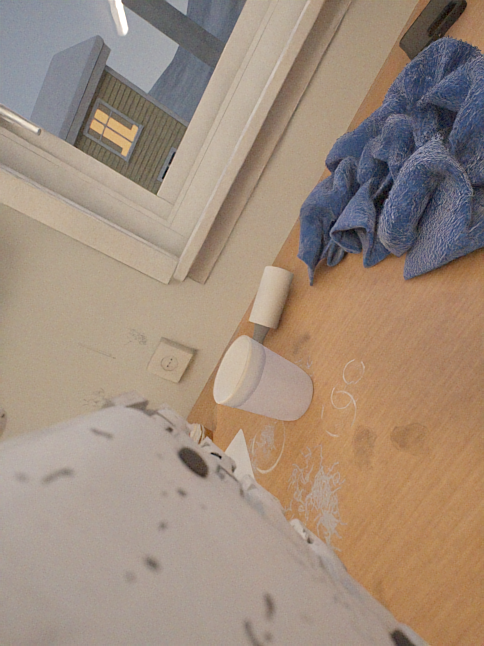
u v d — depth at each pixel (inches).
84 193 25.65
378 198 13.74
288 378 12.15
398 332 10.14
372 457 8.93
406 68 12.05
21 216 21.23
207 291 25.63
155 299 24.91
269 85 20.02
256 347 12.00
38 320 23.50
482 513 6.10
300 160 24.05
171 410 3.74
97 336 24.82
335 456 10.22
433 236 9.35
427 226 9.99
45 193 20.80
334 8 21.11
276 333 18.91
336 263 15.71
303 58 21.63
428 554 6.62
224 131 26.47
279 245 25.76
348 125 24.02
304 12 19.25
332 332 13.55
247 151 20.94
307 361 14.34
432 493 7.08
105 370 25.82
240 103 26.09
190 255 22.21
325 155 24.34
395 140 11.45
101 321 24.53
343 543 8.55
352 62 22.73
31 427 25.94
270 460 13.49
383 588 7.12
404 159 10.78
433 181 9.31
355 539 8.28
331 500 9.55
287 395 12.00
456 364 7.91
